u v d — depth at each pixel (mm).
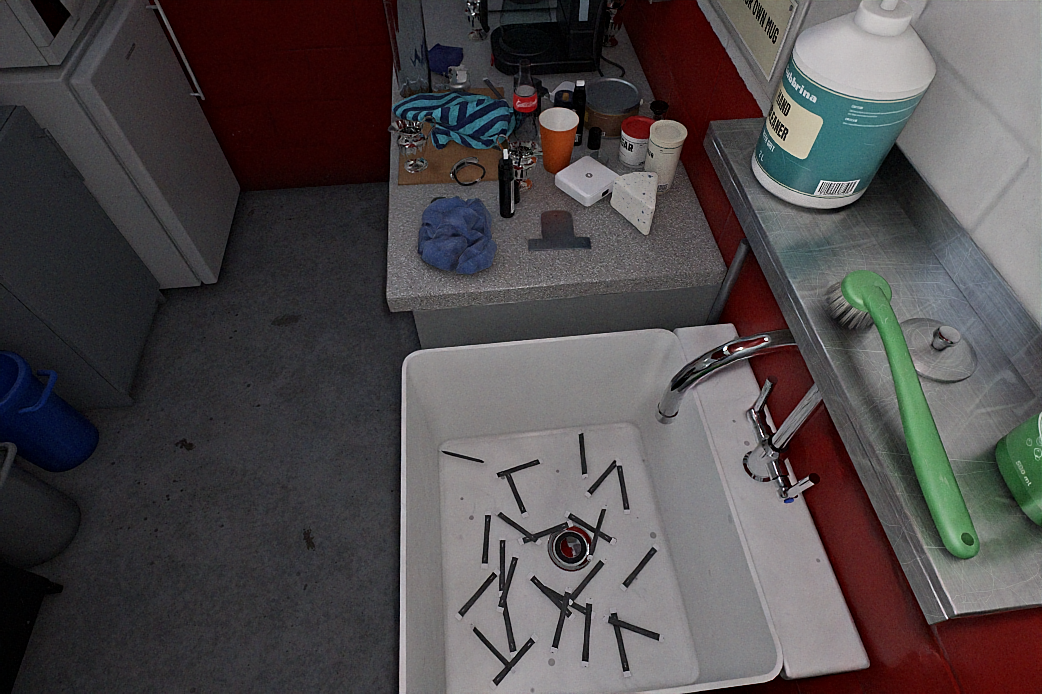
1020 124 485
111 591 1601
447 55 1488
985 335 524
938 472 428
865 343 518
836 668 744
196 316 2153
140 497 1755
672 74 1266
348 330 2120
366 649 1522
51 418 1665
